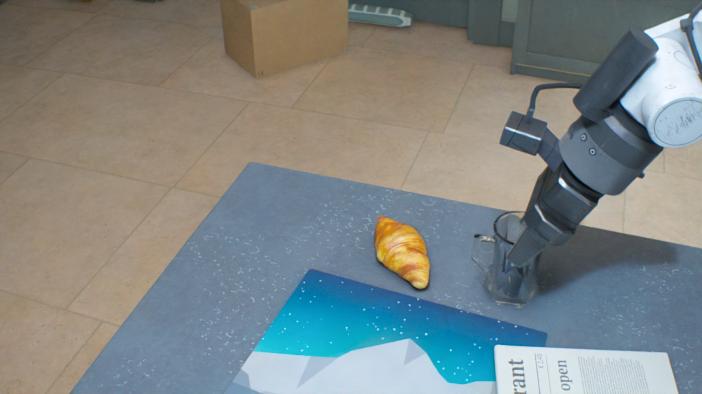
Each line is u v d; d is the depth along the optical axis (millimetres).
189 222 2284
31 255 2152
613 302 910
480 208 1064
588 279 944
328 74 3074
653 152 722
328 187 1104
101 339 1889
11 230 2246
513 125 783
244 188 1101
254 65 3006
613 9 2766
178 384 806
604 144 725
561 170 781
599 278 945
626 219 2302
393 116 2800
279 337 861
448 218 1045
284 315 889
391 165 2537
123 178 2473
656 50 669
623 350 846
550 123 2768
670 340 857
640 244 999
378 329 872
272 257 978
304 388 801
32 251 2167
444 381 809
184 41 3345
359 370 822
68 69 3135
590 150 736
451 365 828
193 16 3579
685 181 2470
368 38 3360
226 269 958
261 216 1048
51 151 2610
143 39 3370
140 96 2931
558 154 781
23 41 3386
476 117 2798
